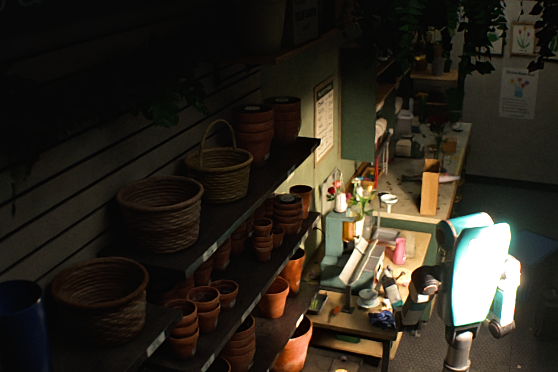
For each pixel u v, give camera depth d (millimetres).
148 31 1762
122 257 1625
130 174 1771
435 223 3946
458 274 2379
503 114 6456
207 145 2214
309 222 2587
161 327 1489
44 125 1216
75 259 1568
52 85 1407
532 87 6227
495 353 3969
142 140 1809
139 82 1585
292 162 2285
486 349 4019
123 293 1563
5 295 1221
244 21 1997
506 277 2492
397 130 5778
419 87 6715
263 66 2671
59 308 1395
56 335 1456
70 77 1467
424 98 5911
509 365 3834
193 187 1733
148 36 1766
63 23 1418
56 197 1471
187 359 1737
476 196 6500
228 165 2076
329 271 3342
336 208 3389
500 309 2596
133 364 1358
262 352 2354
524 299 4530
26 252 1387
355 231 3635
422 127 5856
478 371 3807
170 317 1530
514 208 6171
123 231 1769
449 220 2432
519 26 6045
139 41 1726
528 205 6228
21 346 1139
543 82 6162
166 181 1773
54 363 1350
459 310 2459
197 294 1878
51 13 1372
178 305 1749
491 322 2681
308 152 2411
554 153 6382
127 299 1364
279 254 2331
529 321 4286
